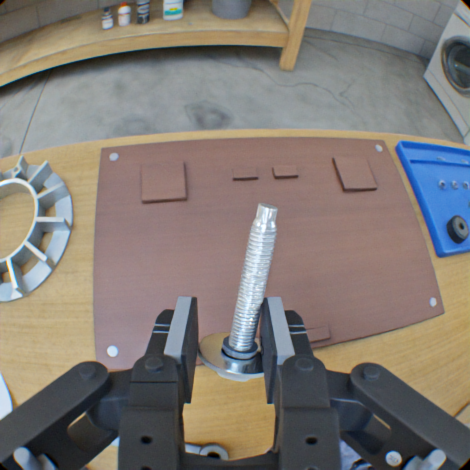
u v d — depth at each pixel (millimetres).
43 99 1440
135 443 55
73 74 1537
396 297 282
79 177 313
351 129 1512
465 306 292
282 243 294
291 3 1761
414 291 286
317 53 1801
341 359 261
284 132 364
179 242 285
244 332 122
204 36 1424
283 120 1481
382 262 296
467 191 362
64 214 290
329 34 1962
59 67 1571
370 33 1980
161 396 76
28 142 1306
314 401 74
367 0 1667
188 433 224
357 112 1579
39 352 235
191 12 1462
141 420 62
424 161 364
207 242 288
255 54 1711
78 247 282
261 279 118
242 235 294
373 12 1771
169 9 1342
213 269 278
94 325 246
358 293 280
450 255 313
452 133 1666
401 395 71
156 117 1417
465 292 300
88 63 1586
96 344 240
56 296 260
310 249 295
